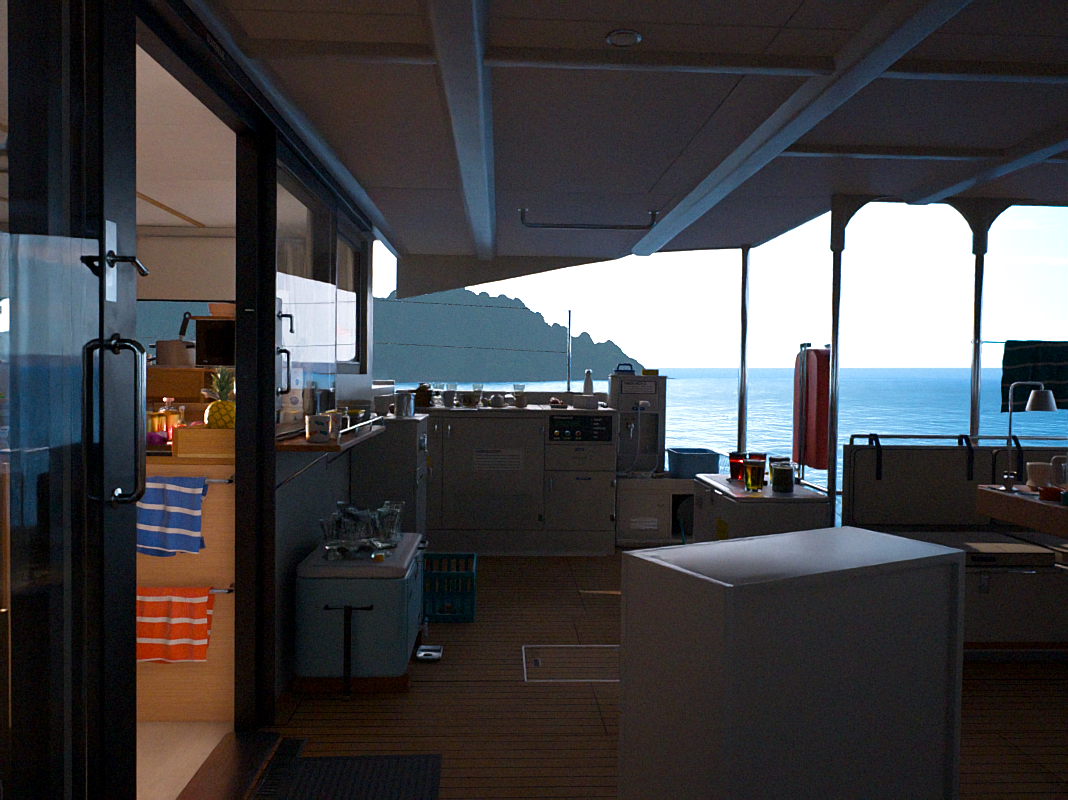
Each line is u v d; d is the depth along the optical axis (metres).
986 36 2.024
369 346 4.722
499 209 4.231
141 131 2.830
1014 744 2.559
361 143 3.046
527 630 3.633
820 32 2.014
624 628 1.839
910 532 3.651
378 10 1.925
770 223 4.514
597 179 3.555
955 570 1.905
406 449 4.155
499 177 3.543
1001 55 2.141
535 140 2.976
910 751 1.859
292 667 3.037
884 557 1.824
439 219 4.528
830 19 1.941
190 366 4.383
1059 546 3.400
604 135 2.902
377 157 3.241
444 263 5.861
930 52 2.128
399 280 5.851
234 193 3.800
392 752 2.448
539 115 2.688
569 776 2.316
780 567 1.714
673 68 2.196
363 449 4.146
